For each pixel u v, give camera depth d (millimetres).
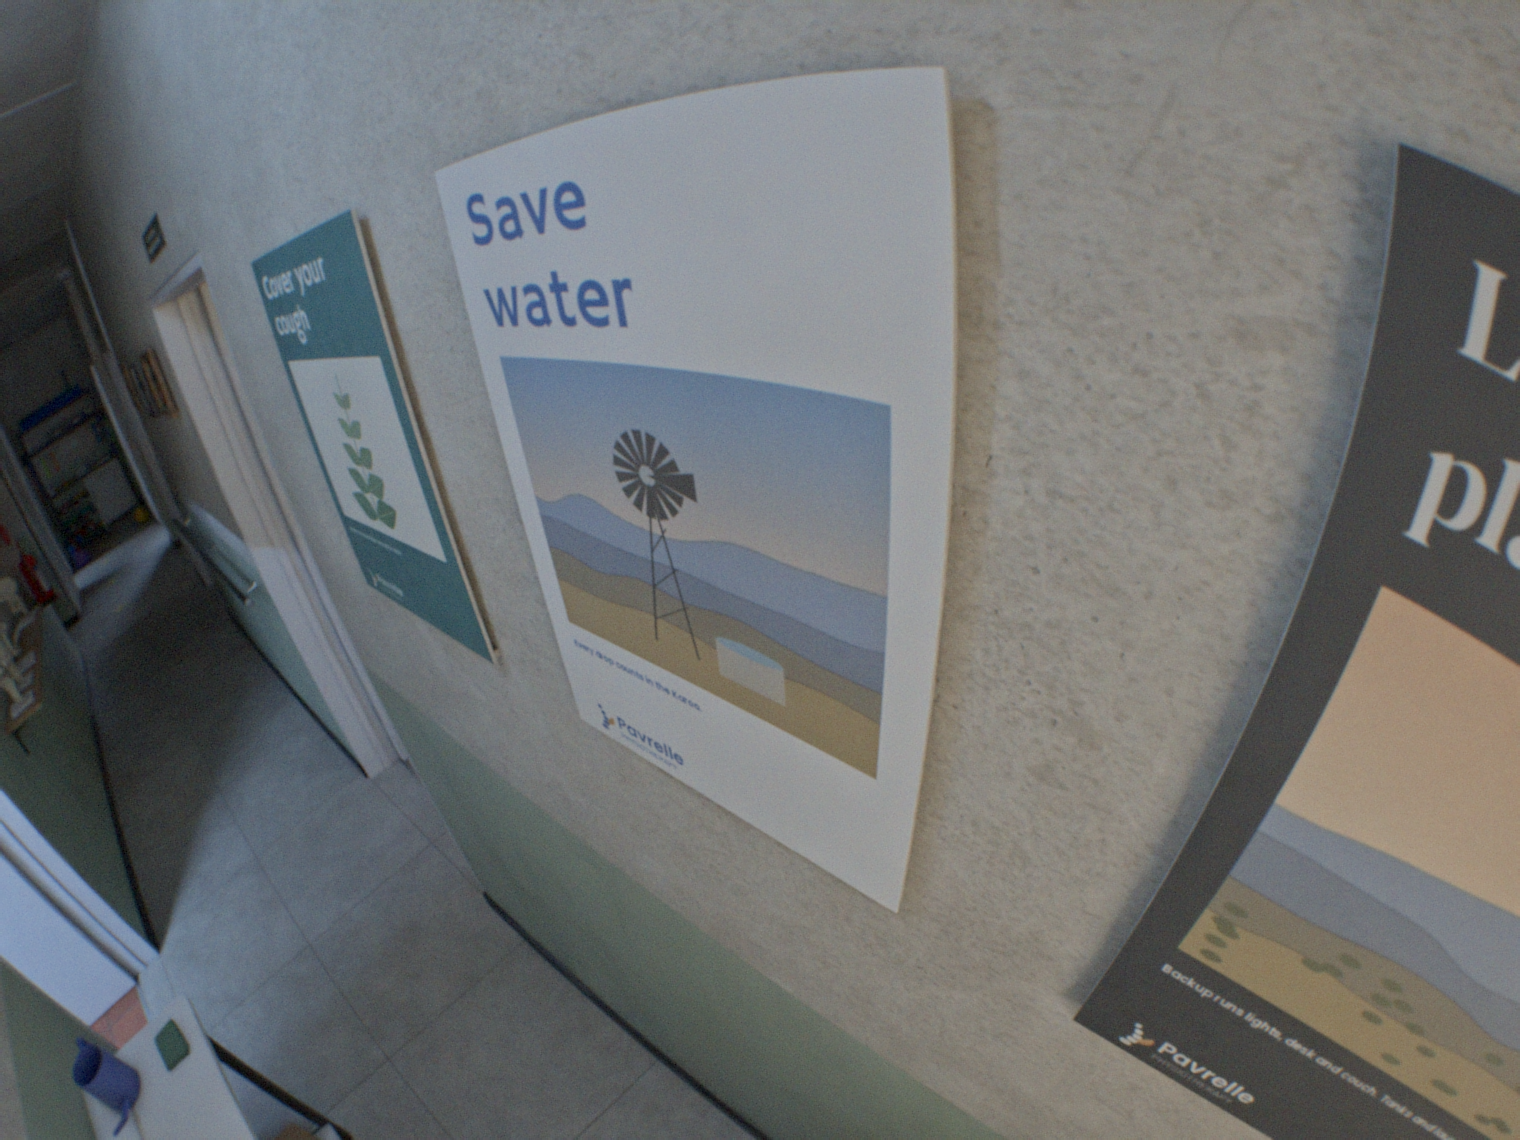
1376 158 103
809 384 351
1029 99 184
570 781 1037
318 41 385
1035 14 152
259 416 1151
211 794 2951
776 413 380
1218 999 378
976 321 276
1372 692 216
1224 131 141
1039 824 445
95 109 899
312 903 2438
